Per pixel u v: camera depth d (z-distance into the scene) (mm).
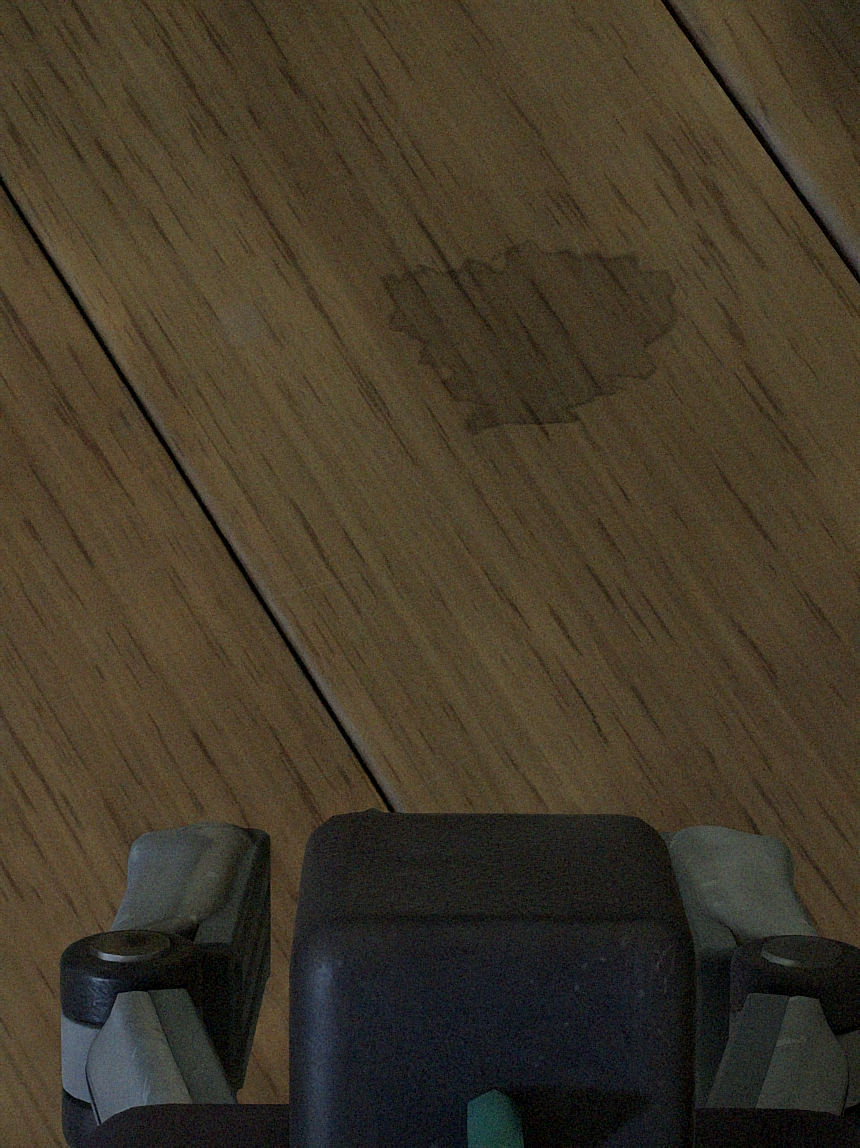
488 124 555
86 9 562
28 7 562
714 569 531
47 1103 505
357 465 536
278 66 559
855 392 540
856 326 544
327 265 547
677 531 533
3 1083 505
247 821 518
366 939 168
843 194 551
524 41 560
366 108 556
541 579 530
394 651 527
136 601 529
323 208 550
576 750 522
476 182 552
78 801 519
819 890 515
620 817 189
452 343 543
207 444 538
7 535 533
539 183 552
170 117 556
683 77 558
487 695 525
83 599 529
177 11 562
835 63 559
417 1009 168
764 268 547
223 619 528
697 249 548
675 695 525
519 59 559
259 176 552
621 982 167
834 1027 249
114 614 529
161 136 554
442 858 180
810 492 535
